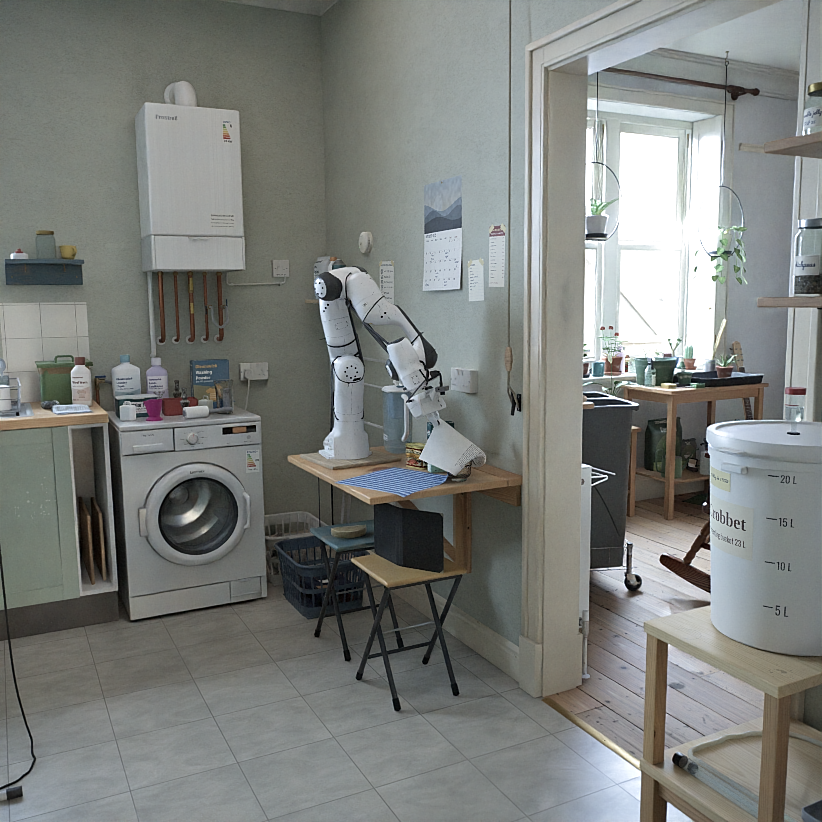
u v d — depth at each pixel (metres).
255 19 3.995
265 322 4.193
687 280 5.757
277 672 2.999
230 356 4.131
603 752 2.445
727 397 5.105
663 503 5.402
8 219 3.610
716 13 2.018
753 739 1.764
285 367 4.270
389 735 2.556
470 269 3.017
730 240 5.182
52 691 2.866
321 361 4.357
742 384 5.143
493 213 2.855
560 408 2.683
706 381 5.006
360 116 3.794
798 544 1.447
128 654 3.165
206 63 3.914
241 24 3.967
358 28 3.745
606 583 3.899
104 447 3.356
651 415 5.466
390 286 3.634
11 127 3.573
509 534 2.910
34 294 3.692
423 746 2.490
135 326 3.906
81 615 3.431
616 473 3.698
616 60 2.414
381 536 2.874
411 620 3.475
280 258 4.190
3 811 2.186
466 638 3.213
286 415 4.302
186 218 3.667
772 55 5.176
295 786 2.291
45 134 3.637
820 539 1.439
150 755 2.454
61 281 3.722
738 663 1.460
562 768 2.364
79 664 3.080
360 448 3.071
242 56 3.987
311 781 2.314
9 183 3.595
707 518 5.022
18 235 3.635
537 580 2.744
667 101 5.201
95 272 3.798
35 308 3.693
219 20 3.918
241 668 3.035
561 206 2.593
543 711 2.694
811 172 1.725
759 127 5.615
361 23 3.713
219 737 2.553
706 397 5.022
